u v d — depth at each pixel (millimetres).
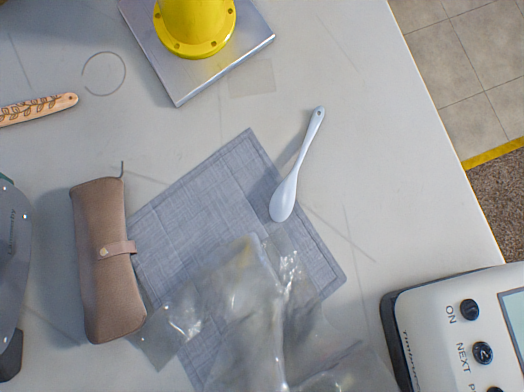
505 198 1288
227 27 528
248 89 531
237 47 532
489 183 1300
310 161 508
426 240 487
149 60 527
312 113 525
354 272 474
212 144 509
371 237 485
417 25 1443
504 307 358
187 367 440
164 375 438
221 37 523
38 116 502
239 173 499
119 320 426
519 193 1293
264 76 536
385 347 453
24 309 451
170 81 516
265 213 486
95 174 494
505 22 1458
